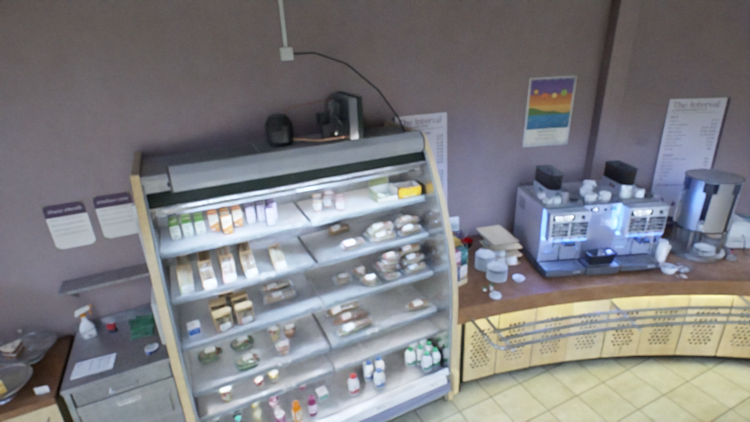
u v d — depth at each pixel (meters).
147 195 2.275
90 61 2.476
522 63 3.525
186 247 2.401
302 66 3.007
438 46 3.320
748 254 3.592
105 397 2.558
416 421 3.189
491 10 3.319
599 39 3.526
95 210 2.740
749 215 4.037
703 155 3.853
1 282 2.651
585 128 3.811
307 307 2.770
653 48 3.567
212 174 2.106
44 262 2.715
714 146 3.819
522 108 3.674
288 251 2.888
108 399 2.567
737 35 3.500
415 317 3.124
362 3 3.026
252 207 2.624
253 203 2.874
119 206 2.791
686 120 3.764
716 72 3.618
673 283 3.257
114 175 2.721
